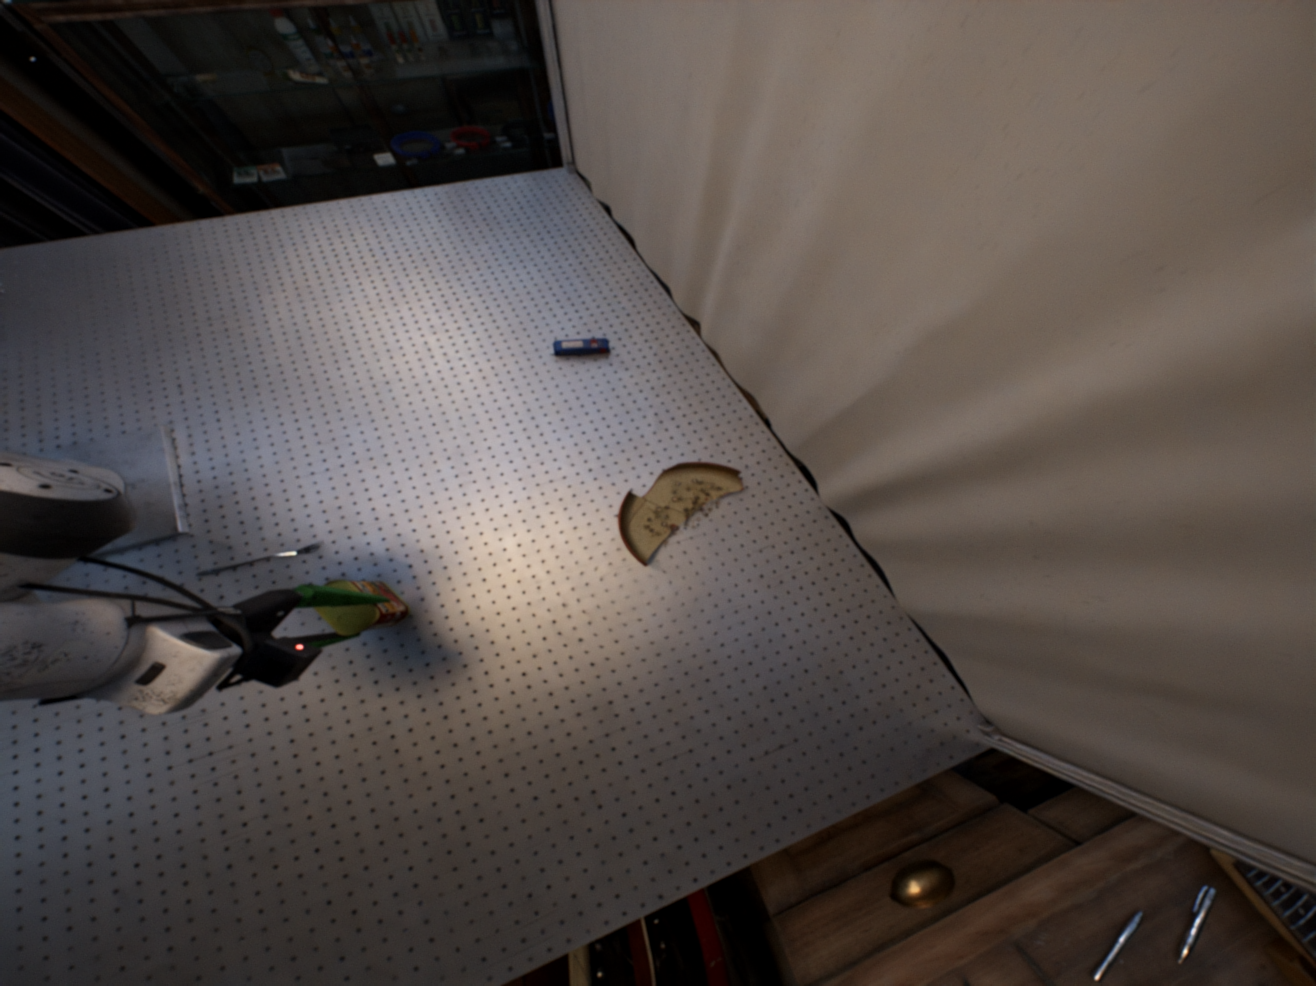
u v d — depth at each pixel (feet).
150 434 2.103
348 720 1.740
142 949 1.435
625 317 2.643
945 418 1.348
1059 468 1.101
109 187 3.452
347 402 2.292
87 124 3.656
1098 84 0.725
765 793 1.717
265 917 1.485
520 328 2.559
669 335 2.609
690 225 2.097
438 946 1.483
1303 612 0.814
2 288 2.442
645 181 2.312
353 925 1.491
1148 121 0.690
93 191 3.475
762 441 2.356
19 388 2.206
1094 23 0.702
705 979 3.223
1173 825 1.210
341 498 2.084
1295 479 0.741
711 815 1.678
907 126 1.018
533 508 2.160
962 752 1.818
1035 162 0.846
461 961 1.472
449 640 1.866
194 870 1.521
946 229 1.059
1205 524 0.883
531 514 2.112
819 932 1.659
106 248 2.603
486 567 1.998
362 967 1.451
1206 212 0.691
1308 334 0.648
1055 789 3.106
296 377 2.333
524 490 2.159
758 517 2.180
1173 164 0.690
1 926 1.436
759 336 2.029
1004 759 3.505
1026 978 1.332
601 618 1.940
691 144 1.813
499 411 2.328
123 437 2.088
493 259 2.765
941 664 1.954
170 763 1.636
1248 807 1.063
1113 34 0.687
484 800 1.652
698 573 2.048
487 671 1.861
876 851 1.961
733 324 2.231
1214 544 0.893
